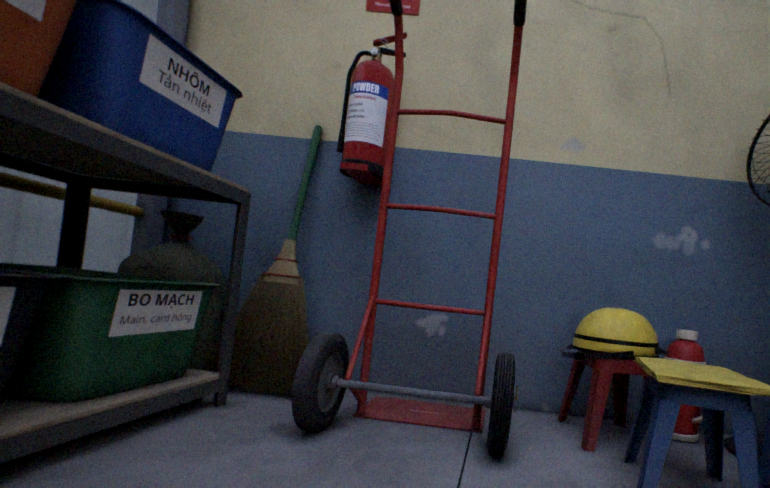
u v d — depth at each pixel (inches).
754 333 55.80
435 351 57.16
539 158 57.27
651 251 56.50
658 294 56.34
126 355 34.14
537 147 57.32
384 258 57.67
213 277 51.59
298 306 51.58
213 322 51.81
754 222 56.13
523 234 57.12
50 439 27.62
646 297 56.38
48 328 30.19
